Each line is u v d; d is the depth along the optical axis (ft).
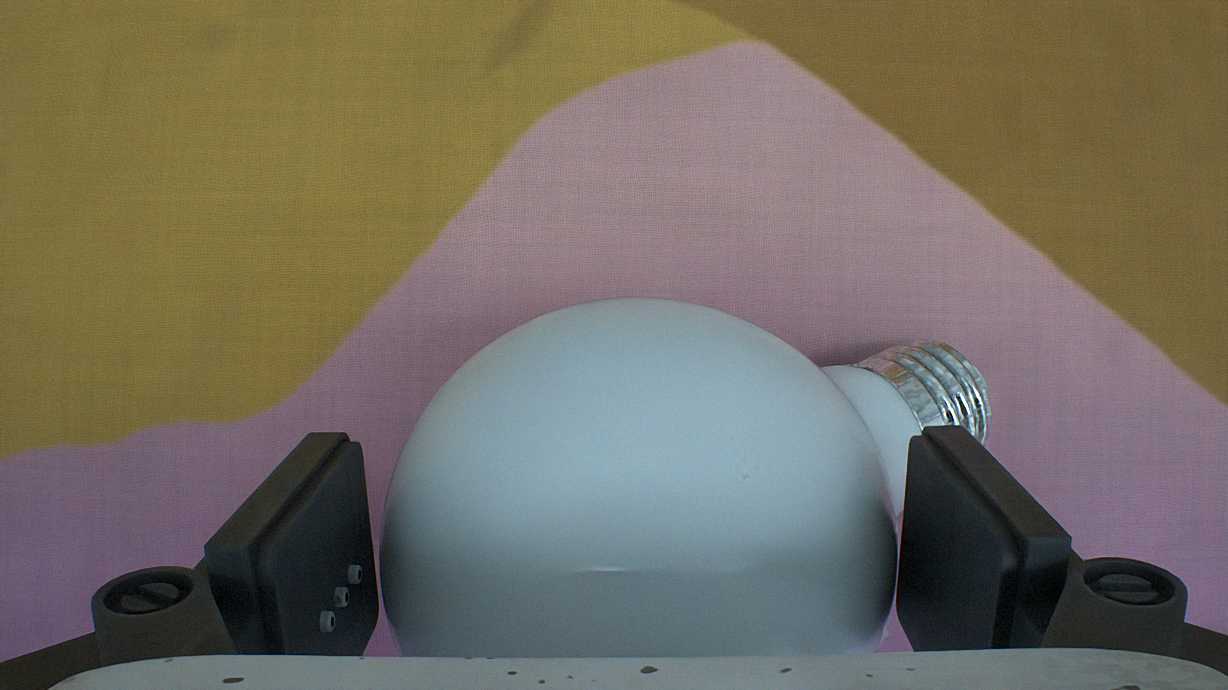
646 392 0.395
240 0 0.633
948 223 0.633
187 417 0.622
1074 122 0.637
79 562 0.618
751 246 0.631
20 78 0.629
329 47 0.632
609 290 0.629
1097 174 0.636
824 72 0.636
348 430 0.624
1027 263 0.633
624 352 0.412
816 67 0.636
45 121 0.628
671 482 0.374
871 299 0.631
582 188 0.631
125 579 0.313
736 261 0.630
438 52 0.633
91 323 0.624
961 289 0.632
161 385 0.623
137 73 0.630
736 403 0.399
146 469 0.621
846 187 0.633
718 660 0.229
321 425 0.623
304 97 0.631
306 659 0.231
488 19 0.634
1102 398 0.630
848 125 0.635
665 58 0.635
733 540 0.371
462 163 0.631
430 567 0.398
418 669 0.225
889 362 0.554
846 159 0.634
